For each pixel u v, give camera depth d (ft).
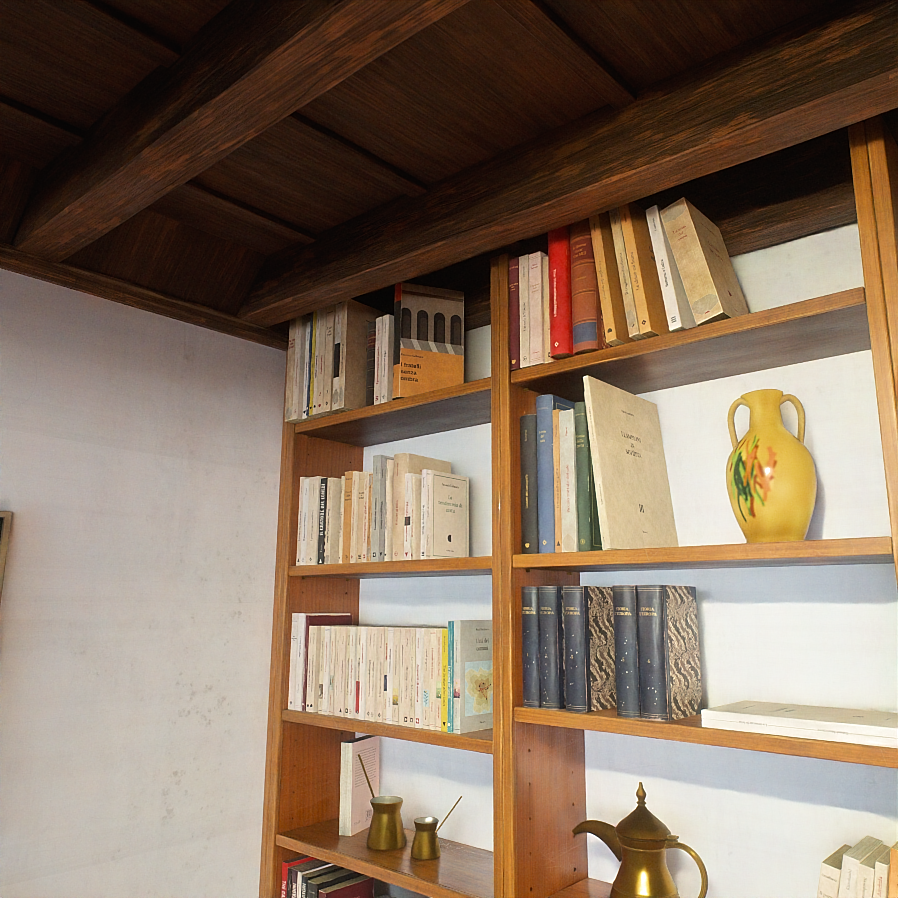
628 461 3.966
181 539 4.932
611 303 3.840
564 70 3.279
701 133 3.173
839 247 3.872
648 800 4.087
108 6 2.942
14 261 4.313
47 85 3.452
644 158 3.338
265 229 4.848
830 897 2.924
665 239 3.770
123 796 4.455
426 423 5.231
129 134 3.402
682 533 4.190
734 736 3.192
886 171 3.128
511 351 4.288
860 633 3.545
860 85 2.782
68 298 4.587
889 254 3.070
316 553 5.264
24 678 4.146
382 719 4.629
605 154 3.477
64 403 4.491
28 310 4.406
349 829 4.966
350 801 5.000
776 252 4.083
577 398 4.585
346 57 2.634
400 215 4.359
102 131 3.639
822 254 3.923
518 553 4.142
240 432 5.367
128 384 4.799
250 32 2.775
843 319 3.313
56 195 3.939
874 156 3.166
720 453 4.117
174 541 4.894
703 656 4.010
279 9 2.656
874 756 2.850
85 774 4.315
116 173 3.454
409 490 4.762
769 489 3.371
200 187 4.276
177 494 4.951
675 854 3.949
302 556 5.352
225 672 5.044
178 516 4.937
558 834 4.088
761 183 3.925
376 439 5.740
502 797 3.889
